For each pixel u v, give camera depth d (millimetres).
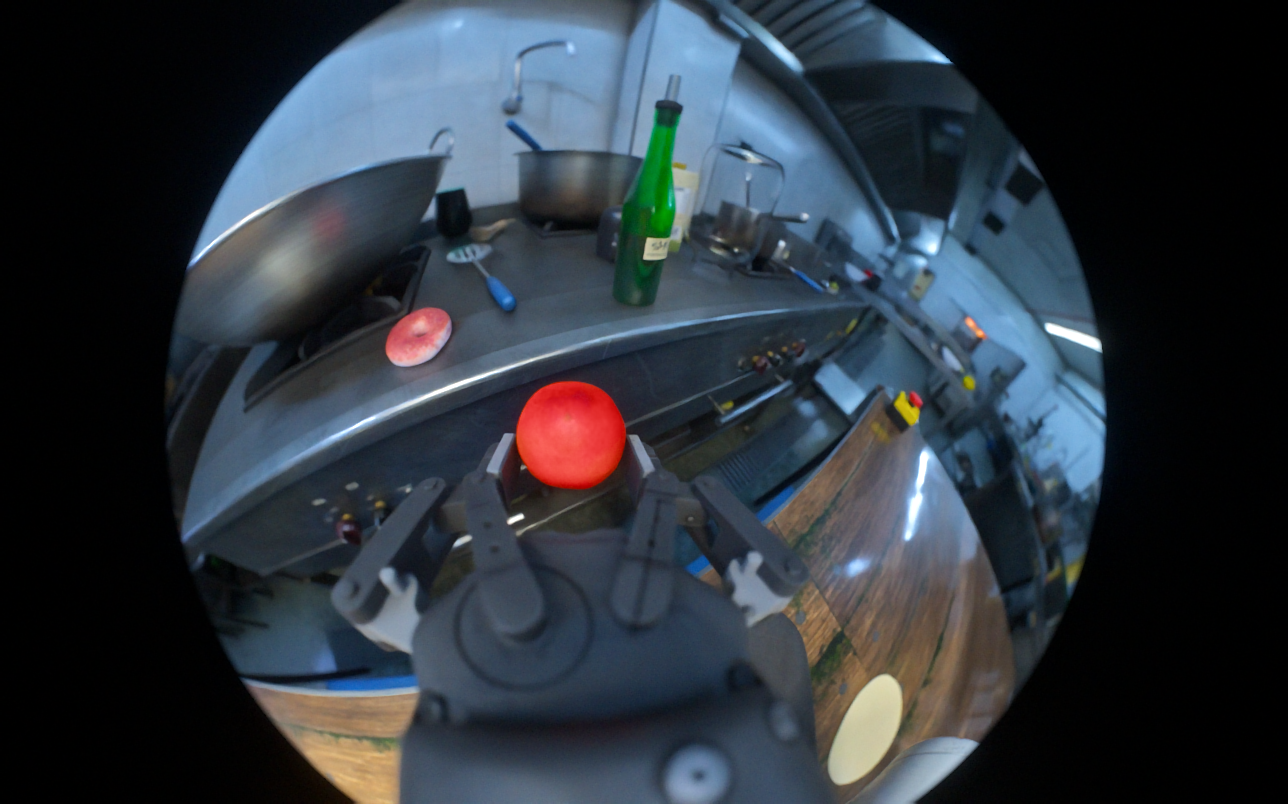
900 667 112
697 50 272
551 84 344
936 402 2489
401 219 199
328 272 135
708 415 1099
